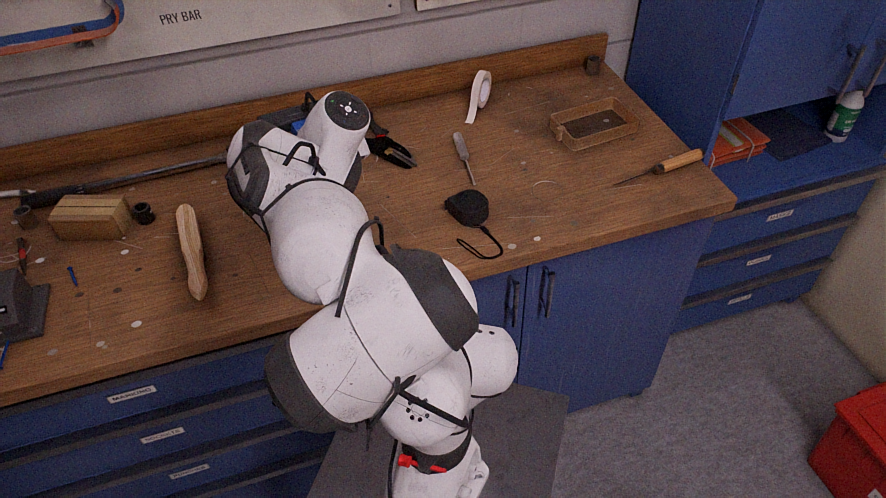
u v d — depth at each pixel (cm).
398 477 107.7
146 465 140.4
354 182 93.4
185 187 144.3
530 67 172.4
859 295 208.5
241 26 139.9
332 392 57.3
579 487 187.2
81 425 126.2
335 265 60.3
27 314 117.3
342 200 66.5
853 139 189.0
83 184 141.3
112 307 120.2
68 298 122.0
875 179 188.7
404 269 59.1
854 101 178.3
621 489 186.5
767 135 189.8
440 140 154.7
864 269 204.0
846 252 209.3
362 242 62.3
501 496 113.0
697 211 136.5
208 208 139.2
